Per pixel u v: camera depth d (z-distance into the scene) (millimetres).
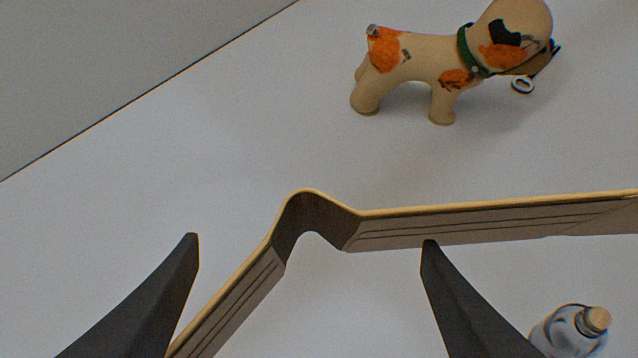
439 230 167
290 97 587
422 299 480
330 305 480
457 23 630
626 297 475
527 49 444
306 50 617
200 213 526
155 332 116
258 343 466
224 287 137
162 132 571
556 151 546
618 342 458
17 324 480
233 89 594
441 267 142
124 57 542
